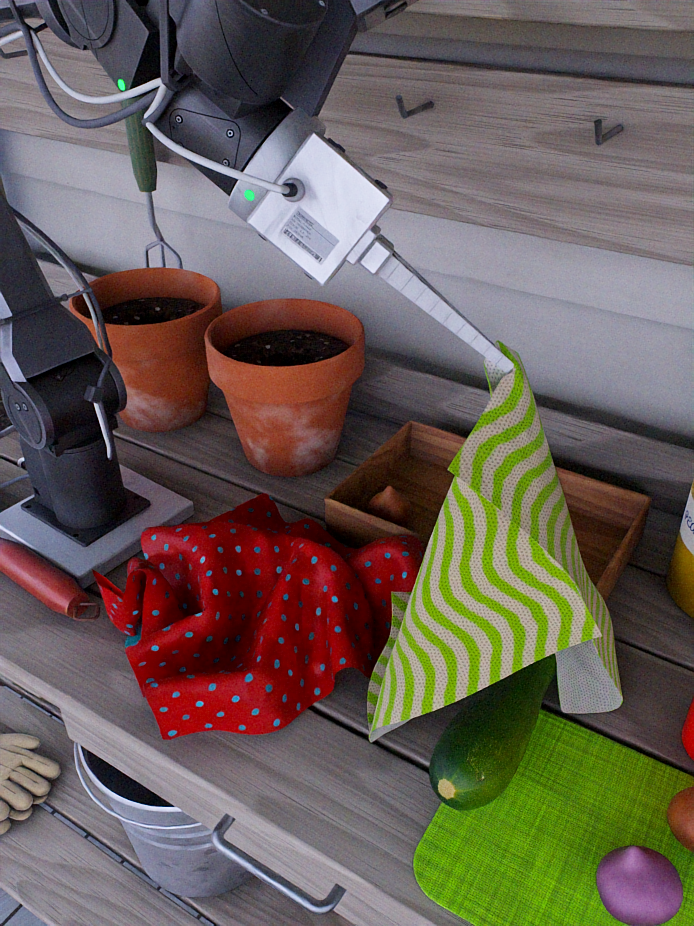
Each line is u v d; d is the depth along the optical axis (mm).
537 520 477
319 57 424
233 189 434
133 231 1168
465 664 523
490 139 780
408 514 768
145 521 776
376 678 617
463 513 502
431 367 1006
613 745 592
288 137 421
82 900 1153
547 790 563
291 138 422
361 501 818
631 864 485
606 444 813
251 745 595
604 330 862
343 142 866
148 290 962
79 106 1044
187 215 1103
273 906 1144
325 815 551
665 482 798
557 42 747
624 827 542
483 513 495
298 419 803
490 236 876
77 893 1161
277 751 591
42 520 775
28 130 1116
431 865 521
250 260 1077
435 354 984
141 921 1130
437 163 820
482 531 498
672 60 714
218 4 371
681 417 856
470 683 525
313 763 582
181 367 879
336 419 835
